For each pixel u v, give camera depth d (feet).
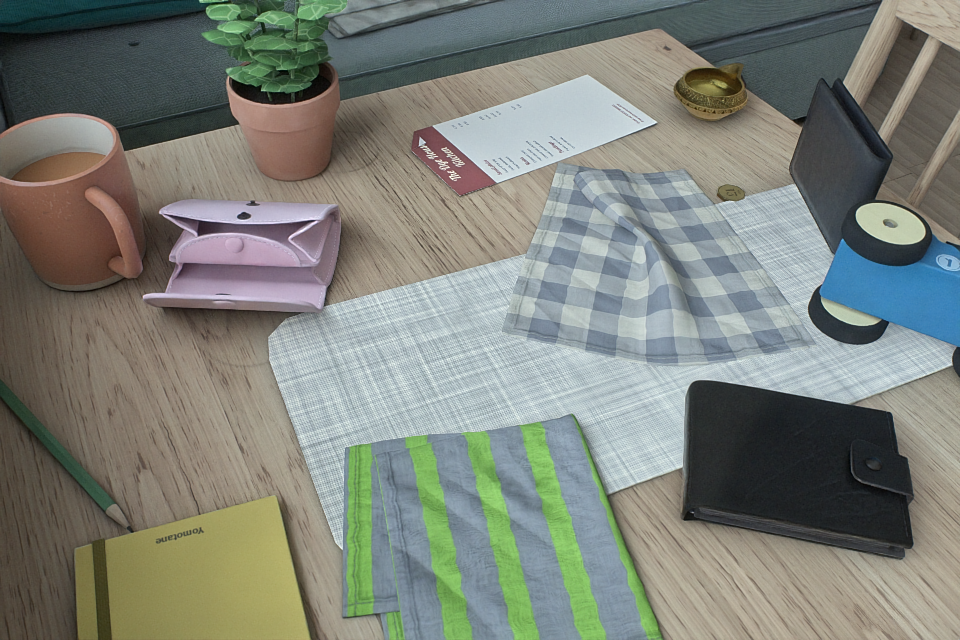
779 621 1.410
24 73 4.537
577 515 1.509
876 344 1.870
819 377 1.794
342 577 1.440
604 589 1.421
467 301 1.922
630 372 1.786
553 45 5.168
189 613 1.357
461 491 1.545
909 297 1.782
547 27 5.153
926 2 2.510
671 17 5.483
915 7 2.547
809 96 6.760
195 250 1.811
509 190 2.239
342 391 1.721
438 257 2.037
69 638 1.346
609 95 2.591
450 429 1.663
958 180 6.656
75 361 1.763
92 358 1.770
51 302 1.884
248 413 1.682
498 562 1.452
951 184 6.613
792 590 1.451
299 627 1.347
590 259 2.034
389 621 1.383
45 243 1.786
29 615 1.371
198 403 1.696
